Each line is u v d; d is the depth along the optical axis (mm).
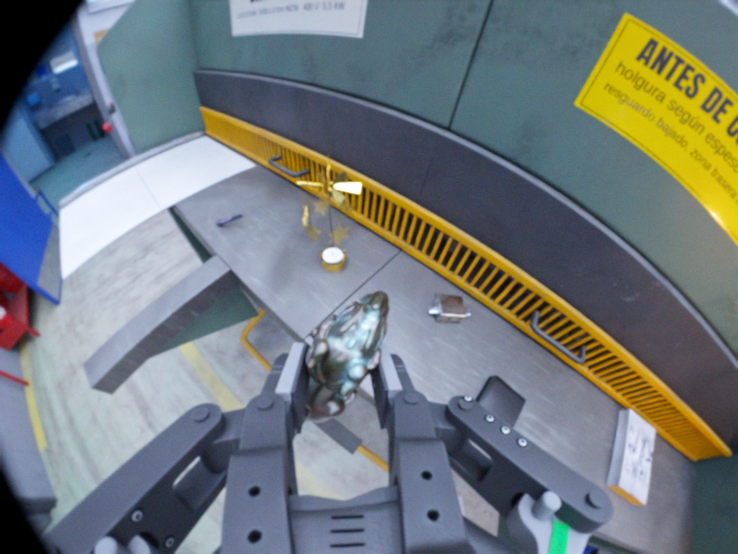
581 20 126
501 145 278
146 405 739
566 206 263
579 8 118
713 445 274
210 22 305
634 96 150
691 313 223
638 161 190
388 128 326
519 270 358
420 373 346
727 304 191
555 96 200
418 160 341
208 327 403
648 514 257
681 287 233
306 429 941
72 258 252
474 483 63
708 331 214
